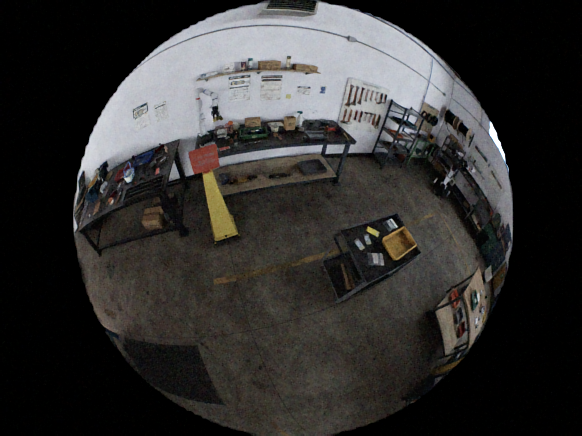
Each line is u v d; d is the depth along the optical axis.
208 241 2.228
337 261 2.005
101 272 1.445
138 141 1.767
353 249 1.410
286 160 3.076
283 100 2.319
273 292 1.957
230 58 1.471
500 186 1.732
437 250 2.509
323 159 3.218
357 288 1.340
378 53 1.706
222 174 2.671
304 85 2.180
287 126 2.294
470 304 1.035
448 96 2.474
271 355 1.505
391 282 2.130
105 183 1.392
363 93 2.448
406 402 0.685
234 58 1.494
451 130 3.206
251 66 1.612
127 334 1.080
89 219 1.071
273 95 2.198
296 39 1.446
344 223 2.637
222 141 2.067
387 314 1.856
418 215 2.955
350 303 1.944
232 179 2.679
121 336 0.970
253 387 1.211
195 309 1.681
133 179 1.568
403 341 1.599
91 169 1.265
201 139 1.885
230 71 1.548
